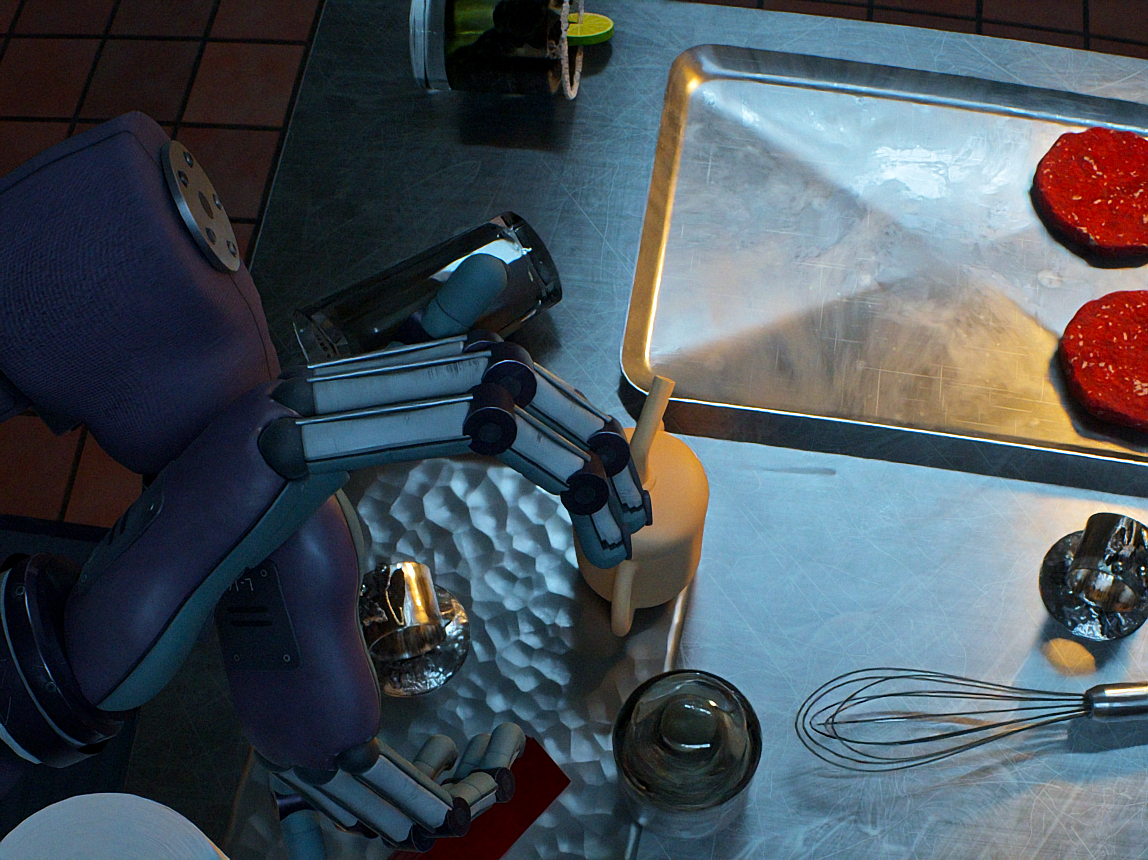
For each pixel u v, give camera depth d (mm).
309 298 1001
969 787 890
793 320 984
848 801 889
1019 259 995
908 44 1057
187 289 480
